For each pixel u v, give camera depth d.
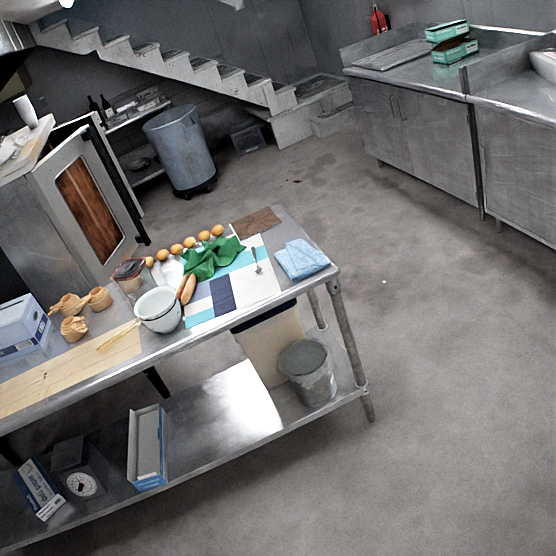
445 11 3.211
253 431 1.969
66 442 1.942
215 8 4.998
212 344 2.926
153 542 1.964
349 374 2.044
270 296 1.603
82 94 4.919
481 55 2.902
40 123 2.406
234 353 2.798
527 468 1.677
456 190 2.991
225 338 2.931
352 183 3.955
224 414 2.094
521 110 2.068
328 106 5.026
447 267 2.765
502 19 2.750
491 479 1.704
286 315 1.966
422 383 2.193
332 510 1.844
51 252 1.978
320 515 1.844
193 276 1.781
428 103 2.810
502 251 2.704
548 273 2.435
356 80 3.496
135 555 1.932
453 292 2.589
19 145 1.948
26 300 1.822
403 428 2.039
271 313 1.893
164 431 2.095
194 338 1.572
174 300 1.587
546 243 2.390
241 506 1.991
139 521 2.074
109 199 2.256
